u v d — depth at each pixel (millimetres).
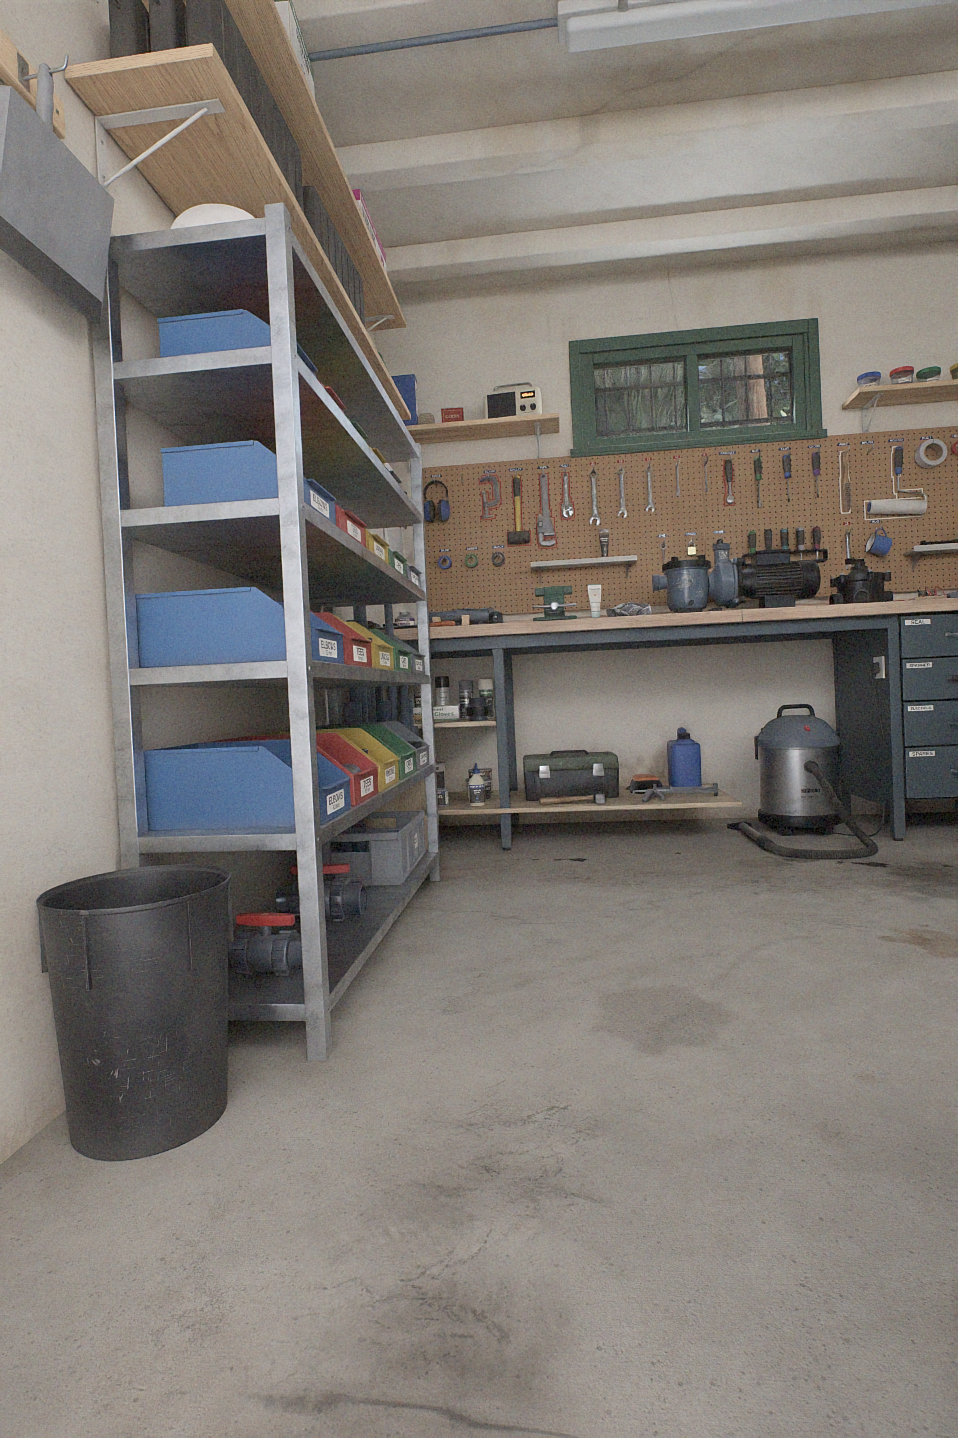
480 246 3126
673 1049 1283
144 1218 914
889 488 3330
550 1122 1082
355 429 1688
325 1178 977
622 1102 1125
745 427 3421
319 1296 781
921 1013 1372
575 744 3539
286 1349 718
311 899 1292
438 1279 797
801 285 3373
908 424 3338
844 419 3368
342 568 1830
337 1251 845
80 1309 776
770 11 1931
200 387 1361
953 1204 872
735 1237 838
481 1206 909
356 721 2648
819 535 3318
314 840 1289
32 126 1064
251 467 1342
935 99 2362
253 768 1363
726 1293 761
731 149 2677
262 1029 1437
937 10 2140
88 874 1259
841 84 2392
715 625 2858
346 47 2063
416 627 3010
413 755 2240
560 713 3543
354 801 1590
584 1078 1200
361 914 1770
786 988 1515
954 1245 809
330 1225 888
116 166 1431
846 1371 667
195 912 1069
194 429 1566
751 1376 667
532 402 3376
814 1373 666
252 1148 1050
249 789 1365
